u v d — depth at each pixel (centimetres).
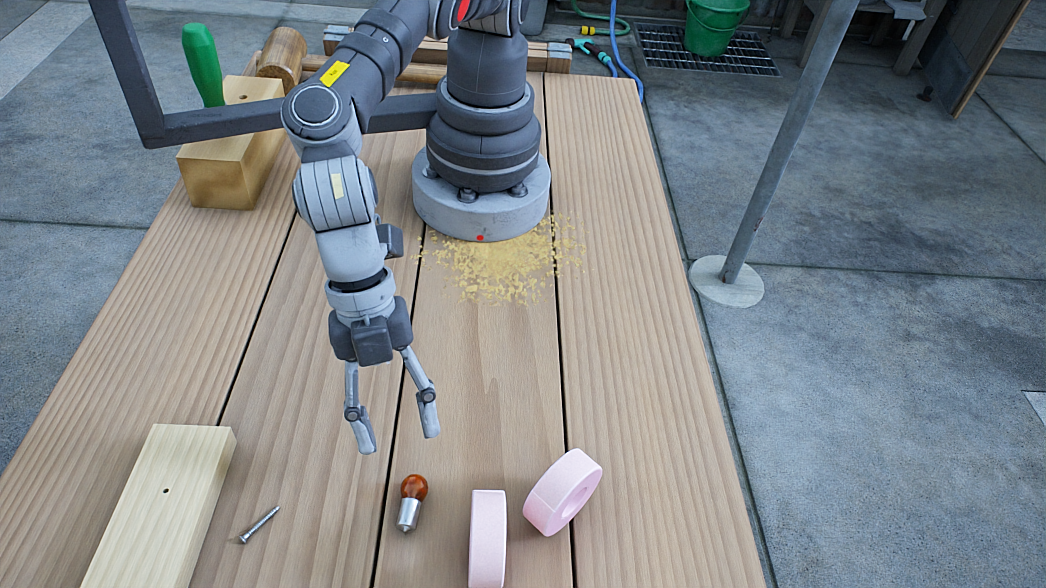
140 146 212.1
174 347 63.9
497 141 71.6
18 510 51.7
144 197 194.9
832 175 234.1
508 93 69.6
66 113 221.4
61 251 176.8
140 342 64.0
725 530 55.4
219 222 76.9
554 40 291.2
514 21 64.6
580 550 53.2
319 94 40.0
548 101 102.7
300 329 66.7
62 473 54.1
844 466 150.2
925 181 236.4
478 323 69.3
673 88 269.4
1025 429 162.0
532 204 77.3
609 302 73.1
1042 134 268.3
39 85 231.9
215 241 74.6
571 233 80.8
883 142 253.2
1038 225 223.2
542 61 107.7
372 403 61.3
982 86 294.9
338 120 40.1
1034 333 186.1
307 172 39.5
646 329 70.7
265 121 68.5
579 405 63.1
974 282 199.5
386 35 43.6
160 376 61.4
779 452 151.4
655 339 69.8
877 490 146.6
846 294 190.9
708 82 275.6
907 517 142.6
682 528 55.2
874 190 229.7
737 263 182.5
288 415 59.7
